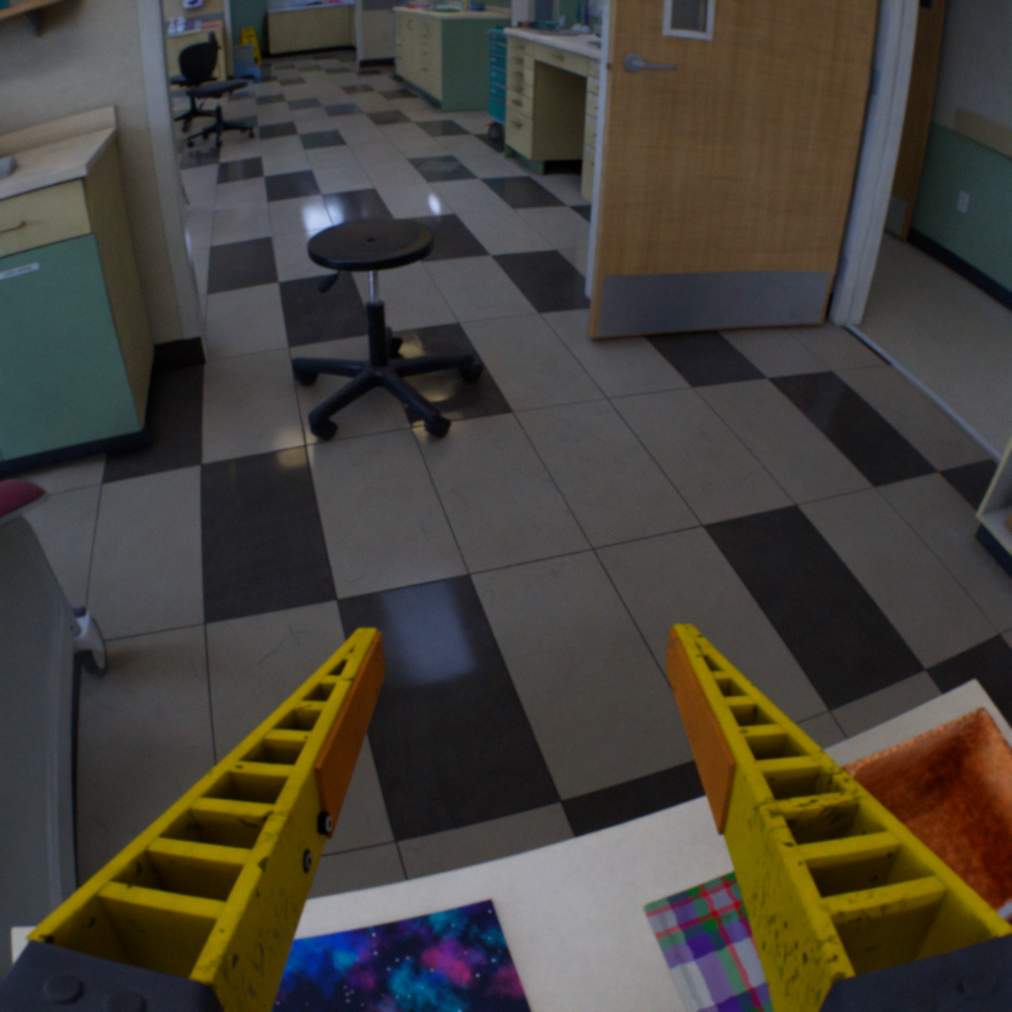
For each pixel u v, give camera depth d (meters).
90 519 1.896
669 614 1.670
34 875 0.845
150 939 0.074
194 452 2.122
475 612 1.676
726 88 2.080
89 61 1.730
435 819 1.293
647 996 0.425
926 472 2.085
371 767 1.375
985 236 3.215
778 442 2.179
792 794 0.099
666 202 2.321
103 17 1.654
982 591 1.696
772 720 0.113
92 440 2.009
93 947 0.071
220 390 2.377
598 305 2.528
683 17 2.122
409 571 1.770
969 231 3.320
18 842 0.835
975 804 0.471
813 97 2.142
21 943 0.421
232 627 1.630
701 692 0.125
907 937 0.069
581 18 4.236
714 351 2.595
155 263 2.231
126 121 1.899
